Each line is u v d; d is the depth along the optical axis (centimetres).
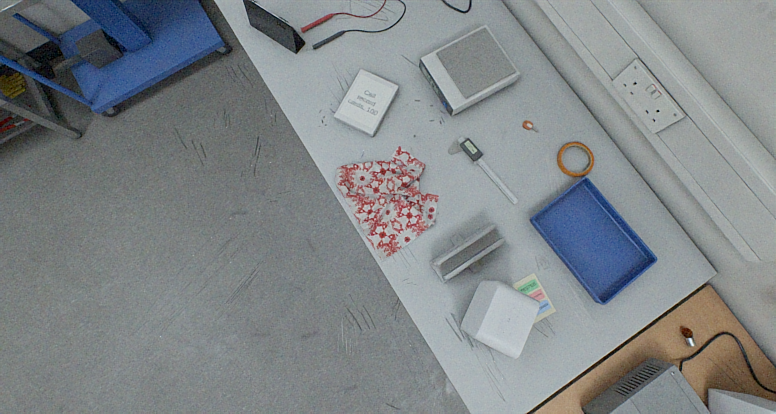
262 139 193.5
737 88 65.3
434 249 92.5
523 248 92.5
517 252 92.3
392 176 91.9
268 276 179.9
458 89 96.0
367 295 178.1
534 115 99.3
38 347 173.8
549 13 87.5
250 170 190.2
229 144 193.0
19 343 174.2
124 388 170.3
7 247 182.9
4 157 191.9
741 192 70.0
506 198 95.0
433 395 169.4
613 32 75.2
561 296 90.2
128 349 173.6
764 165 65.8
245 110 196.6
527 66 102.1
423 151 97.5
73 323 175.9
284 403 168.9
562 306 89.8
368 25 104.7
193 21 190.0
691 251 92.3
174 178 189.5
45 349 173.7
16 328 175.5
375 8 105.7
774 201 65.5
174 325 175.6
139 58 186.0
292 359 172.6
